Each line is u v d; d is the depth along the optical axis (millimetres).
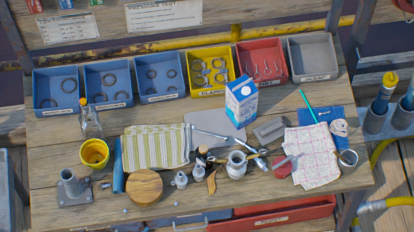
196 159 2979
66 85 3167
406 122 3724
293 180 2984
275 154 3039
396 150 3994
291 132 3042
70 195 2961
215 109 3115
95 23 2944
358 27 3260
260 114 3108
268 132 3025
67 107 3060
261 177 3002
